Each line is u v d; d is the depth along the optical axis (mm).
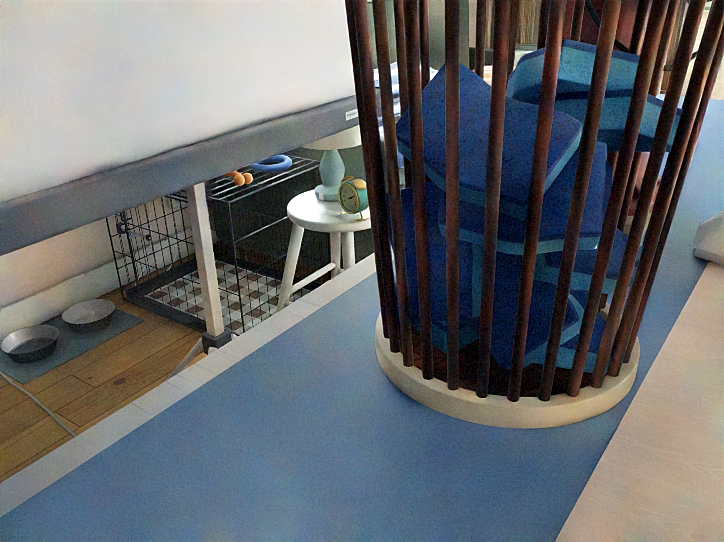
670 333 554
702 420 452
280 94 1309
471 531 375
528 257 392
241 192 2513
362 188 1736
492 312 422
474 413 457
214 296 1335
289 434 454
